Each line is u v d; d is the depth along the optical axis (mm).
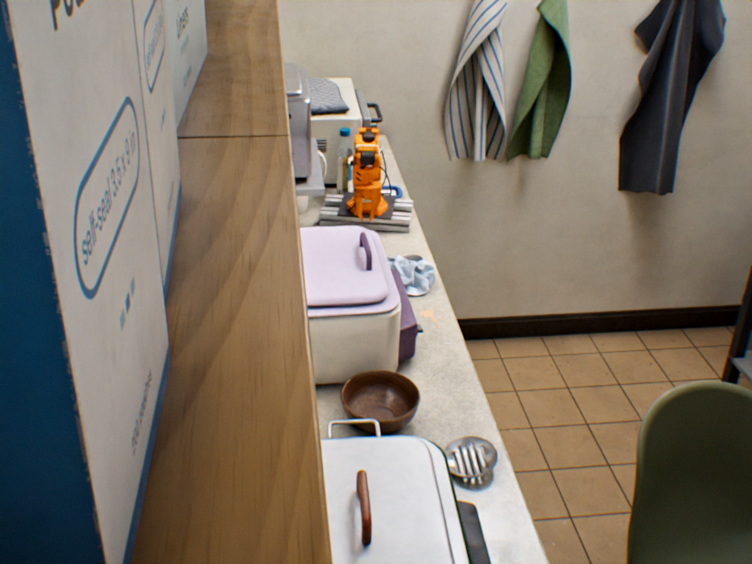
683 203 3181
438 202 3048
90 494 177
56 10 156
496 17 2641
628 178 3083
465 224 3104
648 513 1748
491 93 2774
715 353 3296
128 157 221
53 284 153
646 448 1689
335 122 2377
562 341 3347
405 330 1654
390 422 1460
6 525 178
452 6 2722
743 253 3324
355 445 1221
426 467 1184
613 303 3358
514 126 2874
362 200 1990
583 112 2954
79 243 169
